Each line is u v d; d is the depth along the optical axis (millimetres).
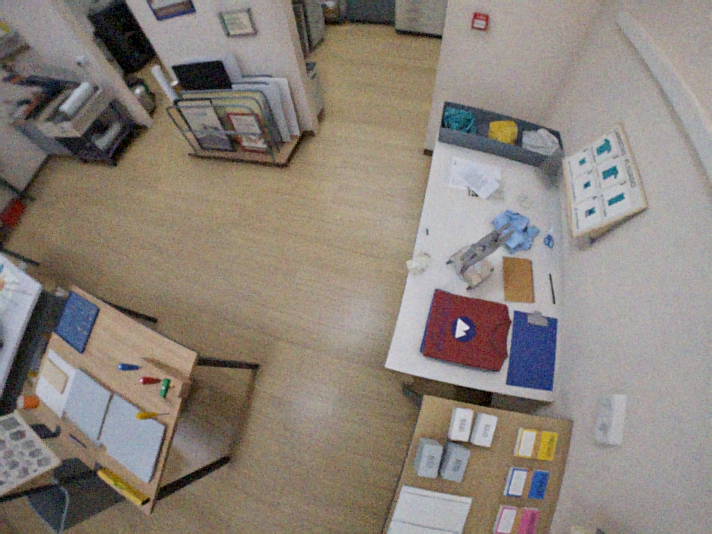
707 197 428
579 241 1041
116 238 2304
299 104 2211
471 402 1607
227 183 2411
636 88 693
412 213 2149
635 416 521
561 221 1227
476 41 1321
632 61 700
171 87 2052
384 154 2398
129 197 2497
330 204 2229
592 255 927
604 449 582
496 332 1032
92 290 2102
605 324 766
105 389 973
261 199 2303
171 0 1374
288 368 1773
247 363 1604
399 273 1974
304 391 1711
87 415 921
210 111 2016
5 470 503
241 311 1942
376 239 2085
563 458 719
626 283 704
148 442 882
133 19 3212
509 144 1295
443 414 830
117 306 1538
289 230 2165
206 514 1388
